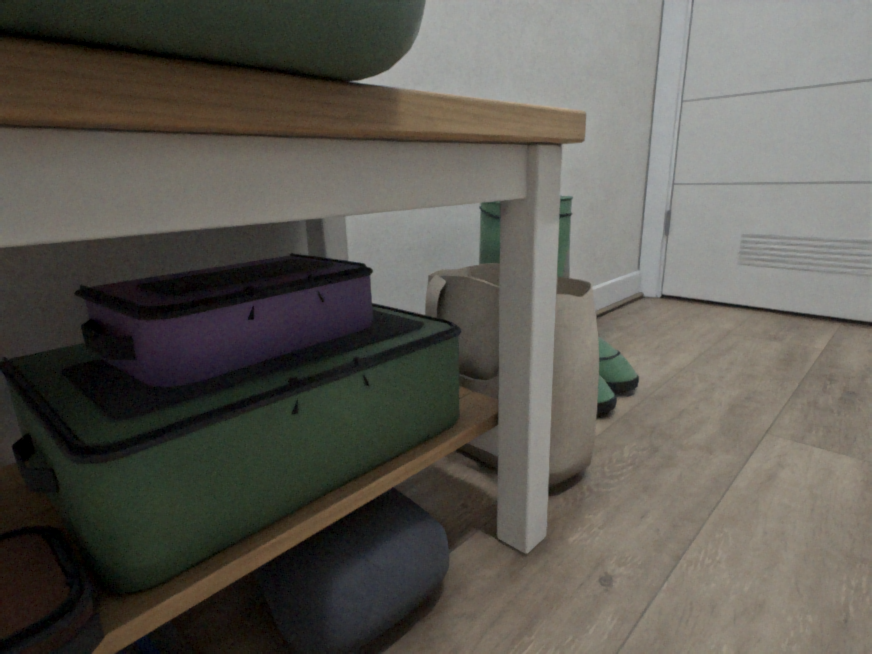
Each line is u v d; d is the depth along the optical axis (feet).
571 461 2.200
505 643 1.544
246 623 1.639
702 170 4.958
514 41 3.415
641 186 5.243
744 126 4.652
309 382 1.306
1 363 1.508
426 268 3.194
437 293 2.394
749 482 2.287
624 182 4.951
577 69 4.015
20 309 1.787
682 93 4.938
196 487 1.125
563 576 1.788
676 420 2.853
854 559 1.839
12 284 1.760
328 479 1.392
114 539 1.044
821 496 2.183
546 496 1.916
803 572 1.785
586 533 1.993
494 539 1.973
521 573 1.806
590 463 2.461
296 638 1.411
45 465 1.287
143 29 0.629
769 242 4.710
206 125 0.777
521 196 1.522
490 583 1.766
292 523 1.300
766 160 4.596
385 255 2.933
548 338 1.720
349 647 1.418
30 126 0.696
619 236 5.085
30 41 0.619
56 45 0.636
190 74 0.746
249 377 1.299
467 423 1.786
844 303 4.448
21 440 1.325
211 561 1.182
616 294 5.160
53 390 1.282
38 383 1.331
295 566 1.521
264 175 0.938
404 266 3.056
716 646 1.521
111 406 1.156
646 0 4.612
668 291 5.429
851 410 2.920
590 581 1.764
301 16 0.704
